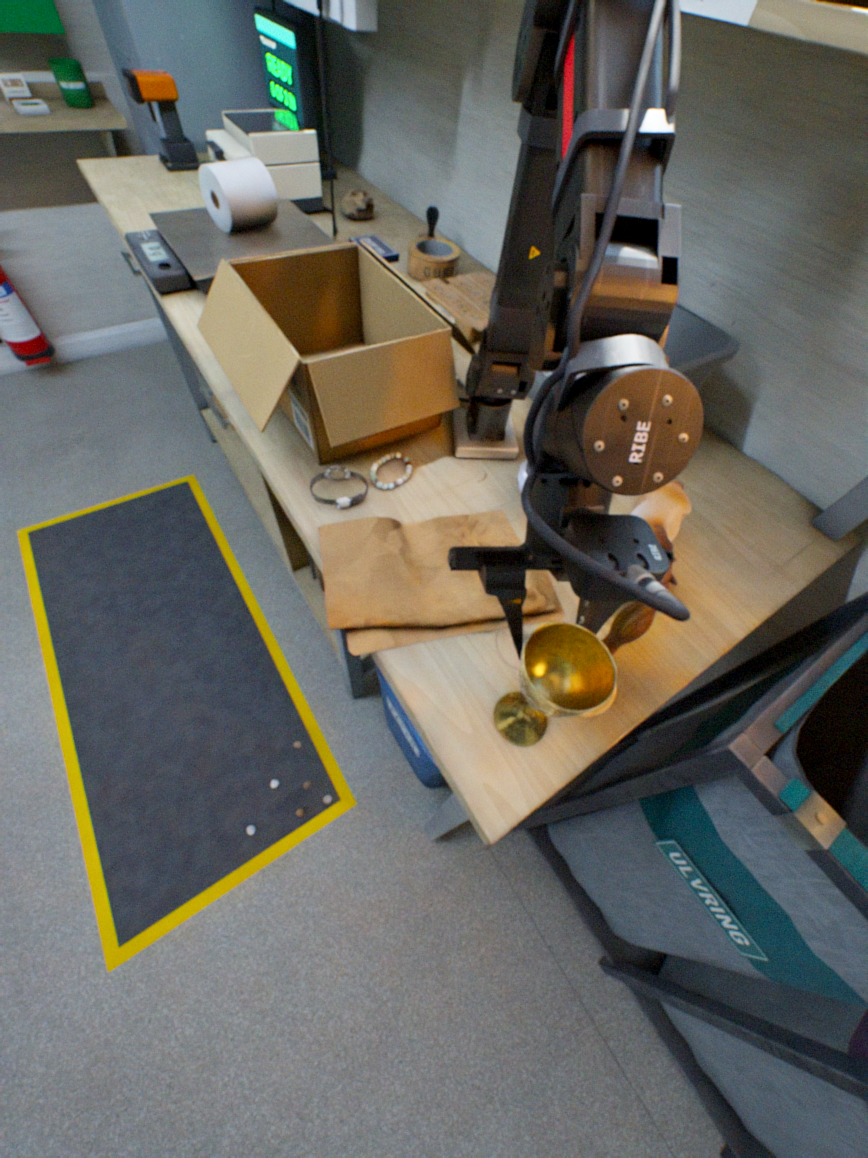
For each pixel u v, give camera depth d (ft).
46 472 5.578
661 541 1.289
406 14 3.072
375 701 4.365
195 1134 2.755
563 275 0.822
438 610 1.577
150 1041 2.955
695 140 2.027
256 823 3.689
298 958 3.256
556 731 1.428
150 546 5.099
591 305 0.804
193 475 5.783
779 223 1.904
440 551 1.725
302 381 1.677
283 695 4.299
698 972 2.789
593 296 0.797
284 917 3.379
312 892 3.480
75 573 4.816
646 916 2.624
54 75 4.703
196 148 4.175
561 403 0.809
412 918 3.450
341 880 3.541
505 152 2.870
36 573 4.786
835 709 2.378
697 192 2.102
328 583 1.564
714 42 1.841
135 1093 2.824
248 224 2.877
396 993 3.202
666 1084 3.075
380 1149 2.792
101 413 6.269
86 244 6.043
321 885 3.510
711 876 1.923
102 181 3.532
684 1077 3.103
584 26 0.847
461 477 2.040
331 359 1.620
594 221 0.790
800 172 1.788
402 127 3.553
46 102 4.922
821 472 2.148
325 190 3.888
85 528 5.151
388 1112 2.881
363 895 3.501
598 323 0.826
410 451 2.106
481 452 2.092
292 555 4.252
